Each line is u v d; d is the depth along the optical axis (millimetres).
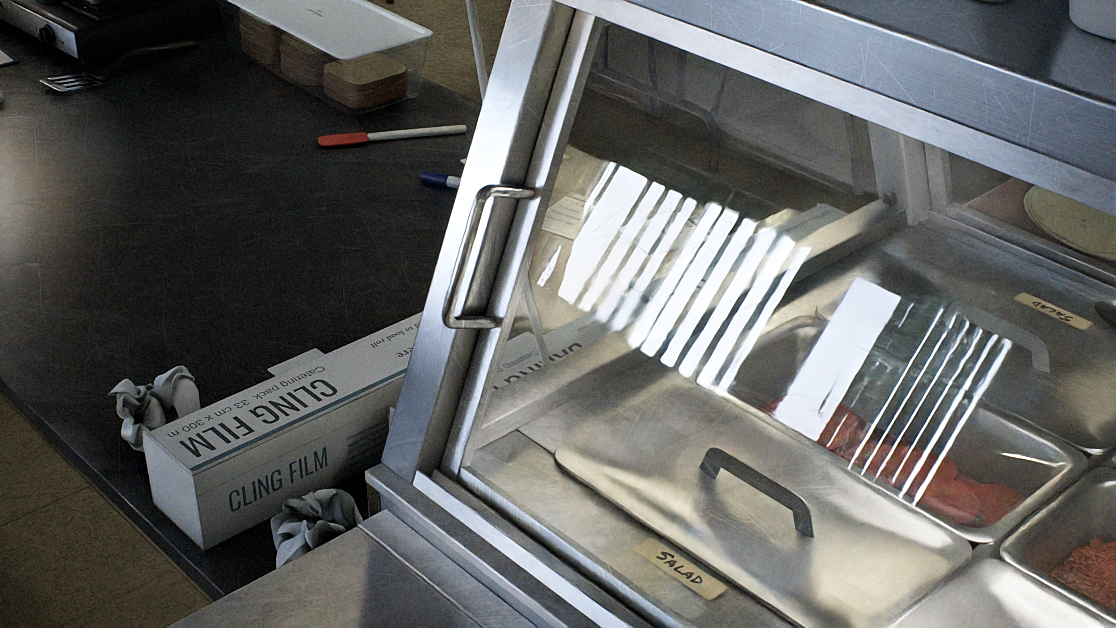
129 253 1871
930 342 1412
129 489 1459
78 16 2420
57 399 1591
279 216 1962
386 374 1473
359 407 1448
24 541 2506
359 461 1478
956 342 1413
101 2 2379
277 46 2399
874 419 1405
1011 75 812
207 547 1380
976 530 1167
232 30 2557
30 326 1718
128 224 1938
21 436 2766
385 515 1215
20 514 2568
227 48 2484
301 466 1424
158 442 1371
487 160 1146
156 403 1507
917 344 1408
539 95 1127
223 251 1878
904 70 866
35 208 1975
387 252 1880
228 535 1393
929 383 1349
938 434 1352
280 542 1351
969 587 1106
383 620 1109
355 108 2271
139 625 2336
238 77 2374
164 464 1377
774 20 928
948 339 1417
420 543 1186
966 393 1333
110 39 2412
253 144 2155
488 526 1145
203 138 2172
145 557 2476
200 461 1346
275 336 1706
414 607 1121
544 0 1104
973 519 1263
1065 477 1227
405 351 1509
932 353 1395
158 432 1384
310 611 1116
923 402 1355
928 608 1086
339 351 1508
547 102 1136
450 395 1194
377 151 2139
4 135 2176
